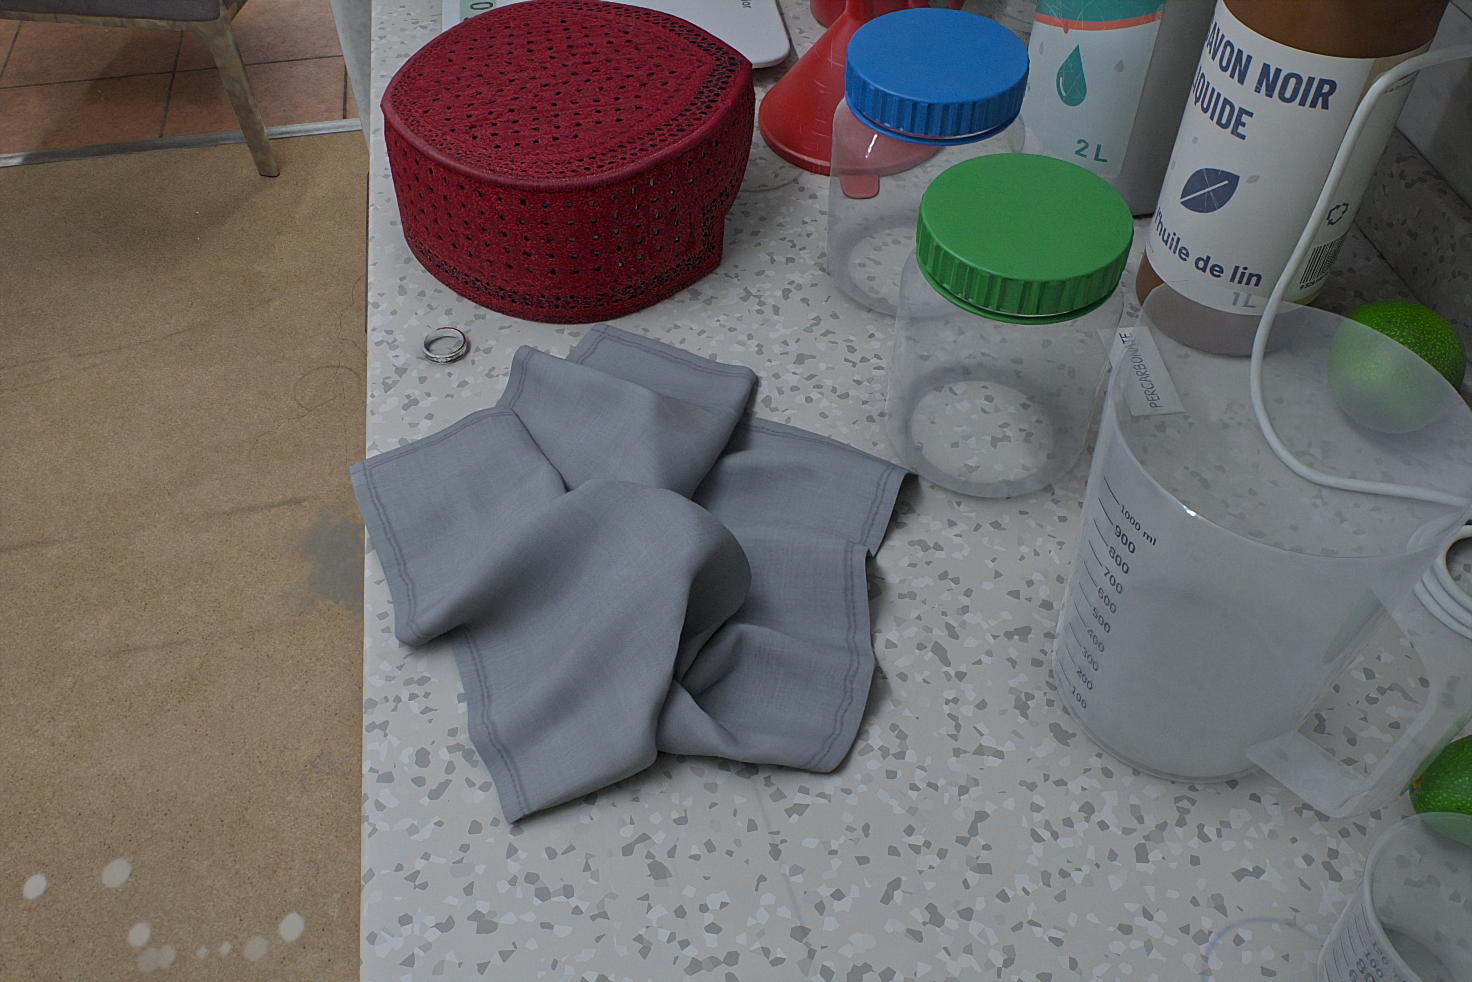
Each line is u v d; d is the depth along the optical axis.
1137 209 0.704
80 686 1.536
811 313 0.658
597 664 0.480
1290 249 0.580
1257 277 0.593
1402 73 0.488
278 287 2.032
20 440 1.809
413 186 0.640
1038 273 0.482
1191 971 0.432
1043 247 0.492
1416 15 0.498
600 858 0.460
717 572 0.505
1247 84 0.536
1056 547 0.555
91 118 2.355
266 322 1.976
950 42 0.594
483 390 0.620
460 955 0.436
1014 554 0.552
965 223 0.502
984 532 0.561
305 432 1.819
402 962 0.435
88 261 2.077
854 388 0.621
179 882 1.372
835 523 0.560
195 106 2.382
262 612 1.609
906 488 0.578
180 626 1.595
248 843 1.402
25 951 1.322
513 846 0.463
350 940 1.330
